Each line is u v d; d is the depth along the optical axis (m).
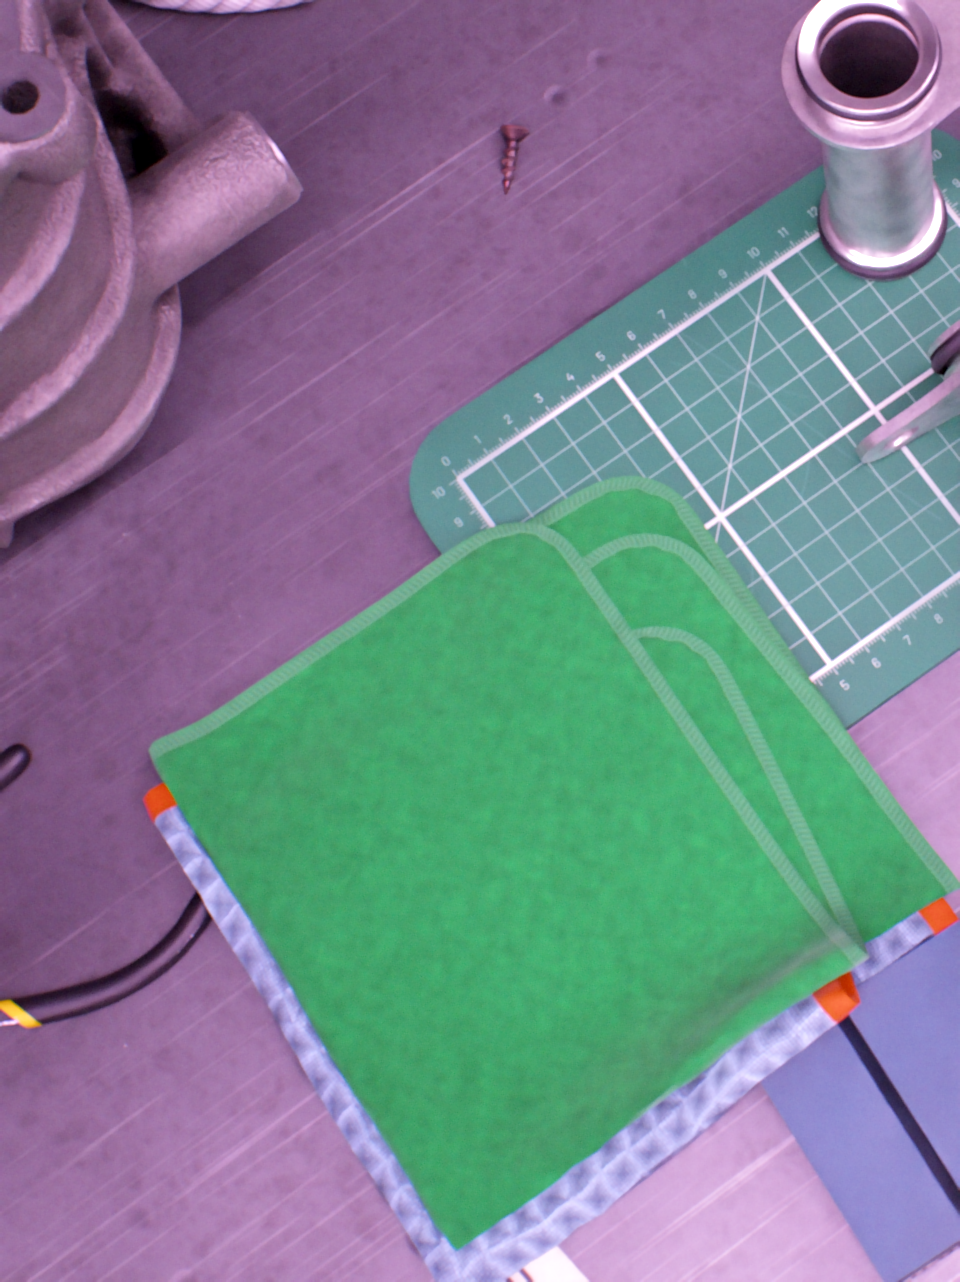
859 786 0.813
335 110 0.888
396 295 0.870
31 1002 0.803
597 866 0.802
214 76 0.893
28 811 0.826
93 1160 0.797
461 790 0.810
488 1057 0.788
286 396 0.861
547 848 0.805
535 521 0.840
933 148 0.874
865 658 0.828
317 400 0.861
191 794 0.813
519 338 0.864
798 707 0.818
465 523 0.844
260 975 0.799
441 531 0.843
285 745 0.822
